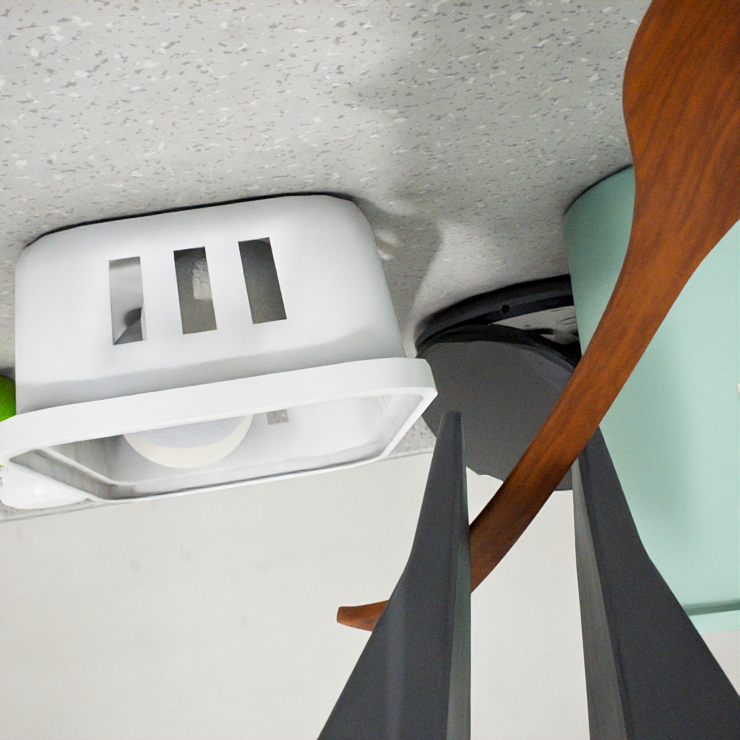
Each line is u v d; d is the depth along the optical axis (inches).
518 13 9.50
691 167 4.73
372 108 11.09
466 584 6.00
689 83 4.48
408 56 10.03
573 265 15.69
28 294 12.70
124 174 11.64
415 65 10.24
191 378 12.24
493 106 11.56
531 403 20.24
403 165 12.92
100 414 11.80
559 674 26.34
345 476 27.24
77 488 17.01
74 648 26.12
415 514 27.09
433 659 4.96
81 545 26.67
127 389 12.15
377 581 26.71
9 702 25.78
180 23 8.67
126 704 25.88
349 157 12.36
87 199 12.16
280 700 26.02
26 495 22.07
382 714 4.79
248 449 20.84
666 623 4.90
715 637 26.62
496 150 12.93
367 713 4.80
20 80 9.08
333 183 13.12
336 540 26.89
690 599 13.02
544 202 15.35
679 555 13.21
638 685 4.70
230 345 12.39
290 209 12.94
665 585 5.06
